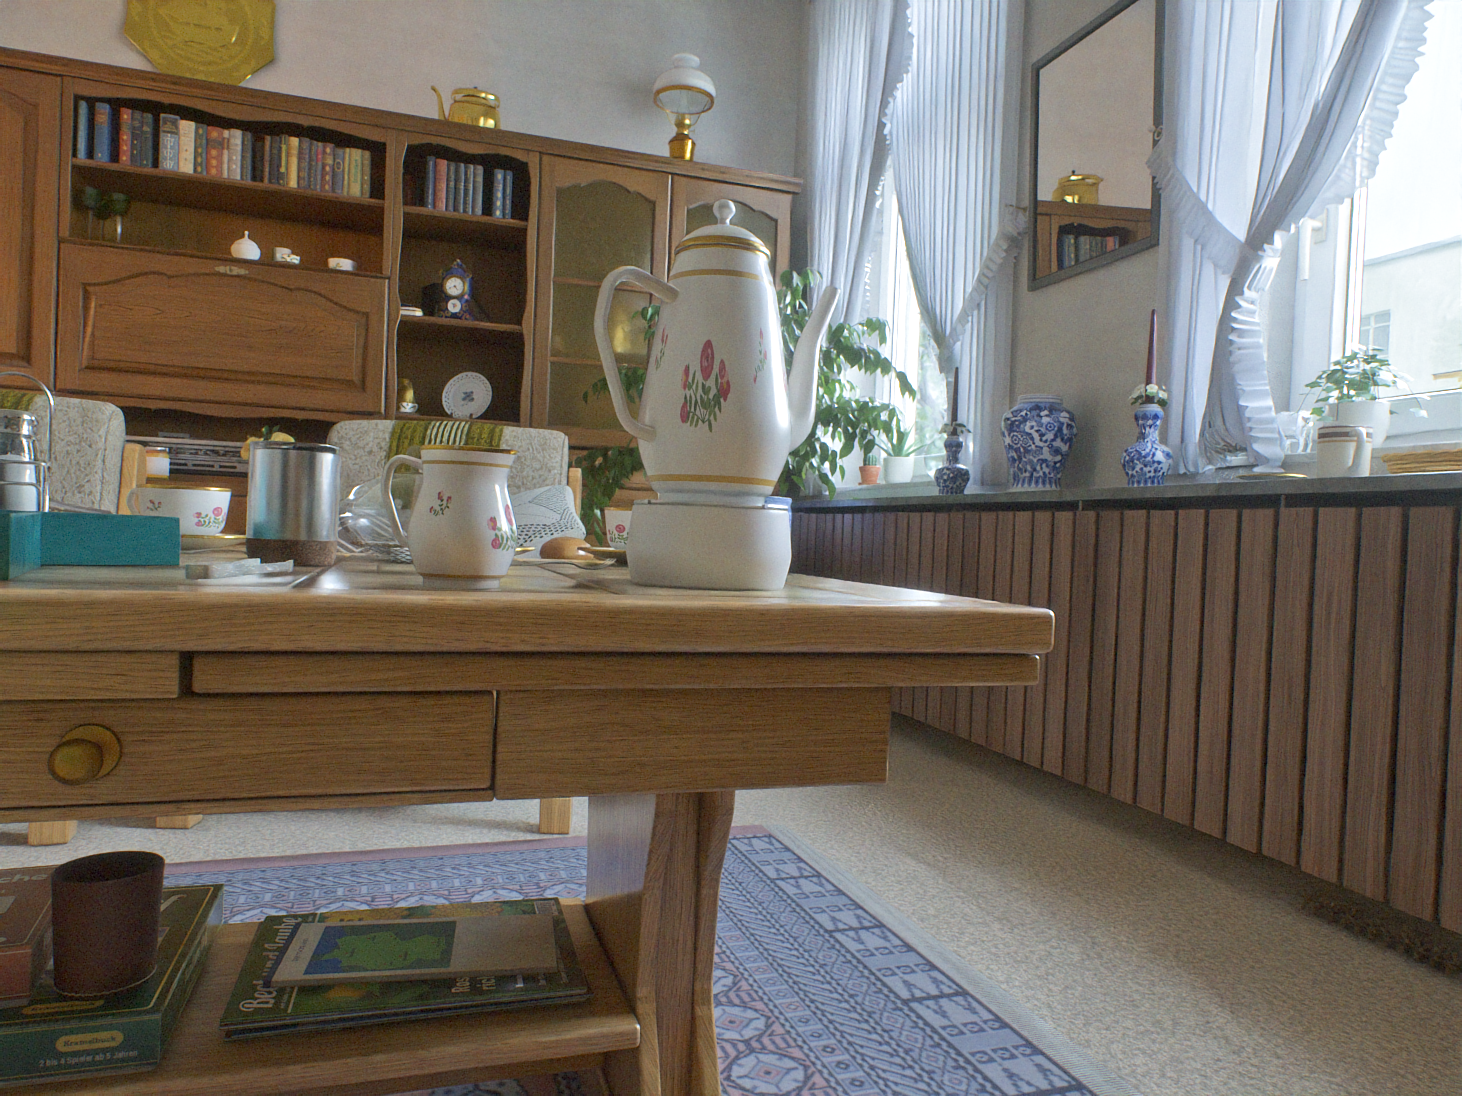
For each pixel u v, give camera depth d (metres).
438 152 4.116
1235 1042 1.239
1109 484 2.532
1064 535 2.262
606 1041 0.815
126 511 2.415
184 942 0.844
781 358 0.788
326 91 4.091
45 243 3.460
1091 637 2.172
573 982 0.852
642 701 0.652
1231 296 2.075
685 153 4.268
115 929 0.740
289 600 0.539
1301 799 1.660
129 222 3.875
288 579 0.667
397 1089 0.890
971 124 3.133
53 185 3.462
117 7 3.853
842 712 0.697
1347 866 1.566
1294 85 1.956
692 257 0.774
